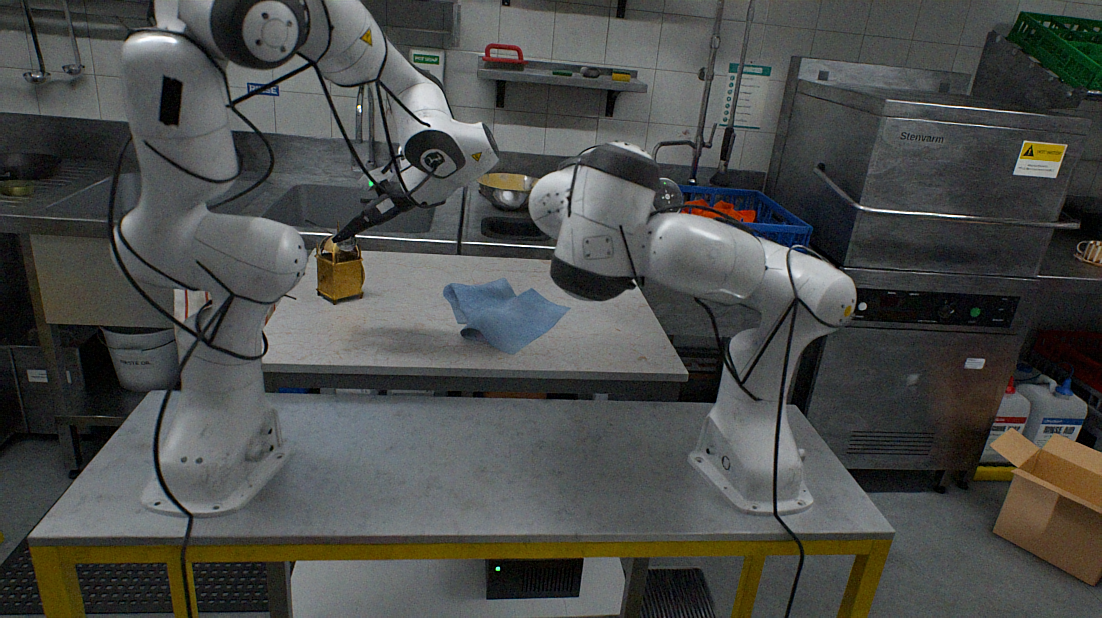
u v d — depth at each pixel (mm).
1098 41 2777
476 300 1637
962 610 2181
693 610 2068
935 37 2795
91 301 2101
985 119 2155
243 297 967
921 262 2316
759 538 1076
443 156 1186
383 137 2703
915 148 2165
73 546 936
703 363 3238
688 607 2077
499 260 1963
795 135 2686
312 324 1479
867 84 2726
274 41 818
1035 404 2800
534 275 1881
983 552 2445
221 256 947
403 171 1277
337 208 2631
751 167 2912
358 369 1342
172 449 998
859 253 2278
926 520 2580
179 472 986
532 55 2652
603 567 1876
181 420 1022
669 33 2677
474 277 1823
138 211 926
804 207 2583
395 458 1153
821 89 2498
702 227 929
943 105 2125
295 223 2590
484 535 1009
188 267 950
